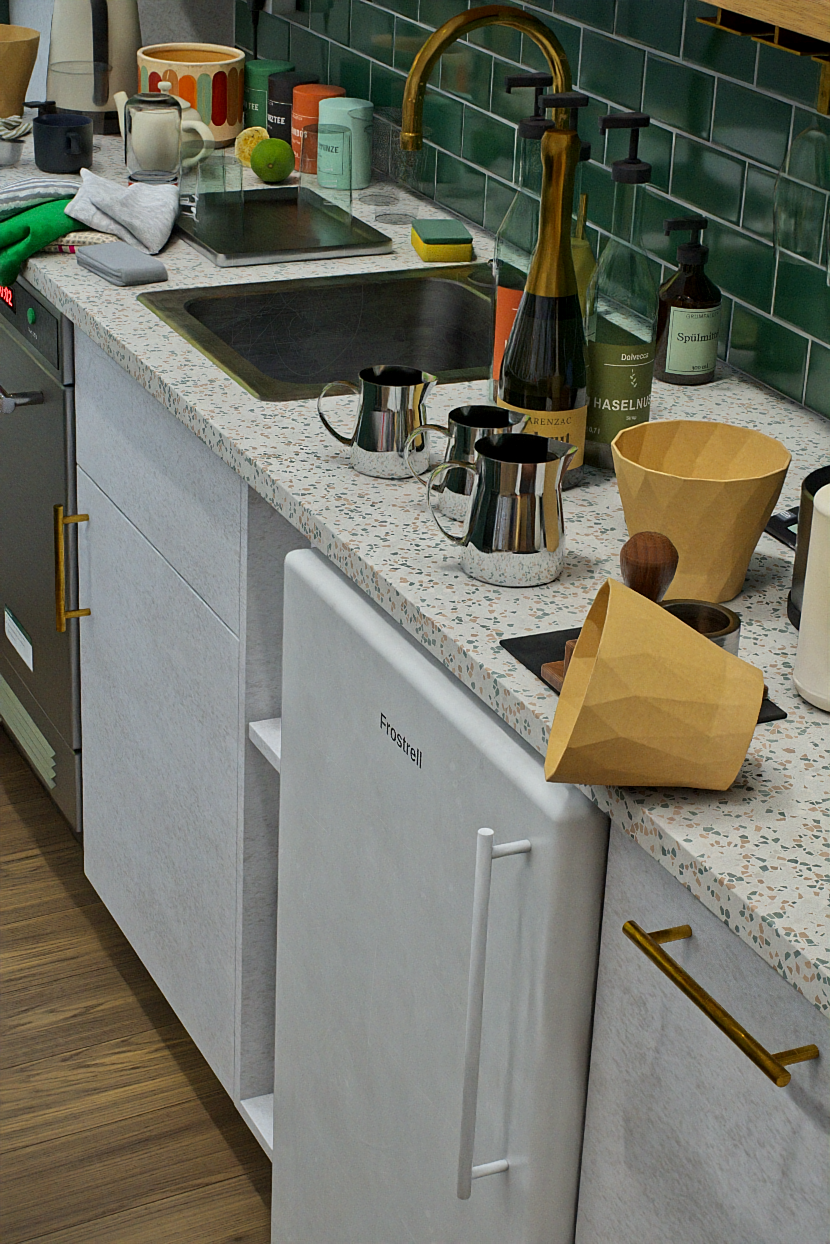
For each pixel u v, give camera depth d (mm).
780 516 2158
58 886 3309
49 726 3171
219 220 3104
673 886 1680
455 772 1900
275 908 2584
